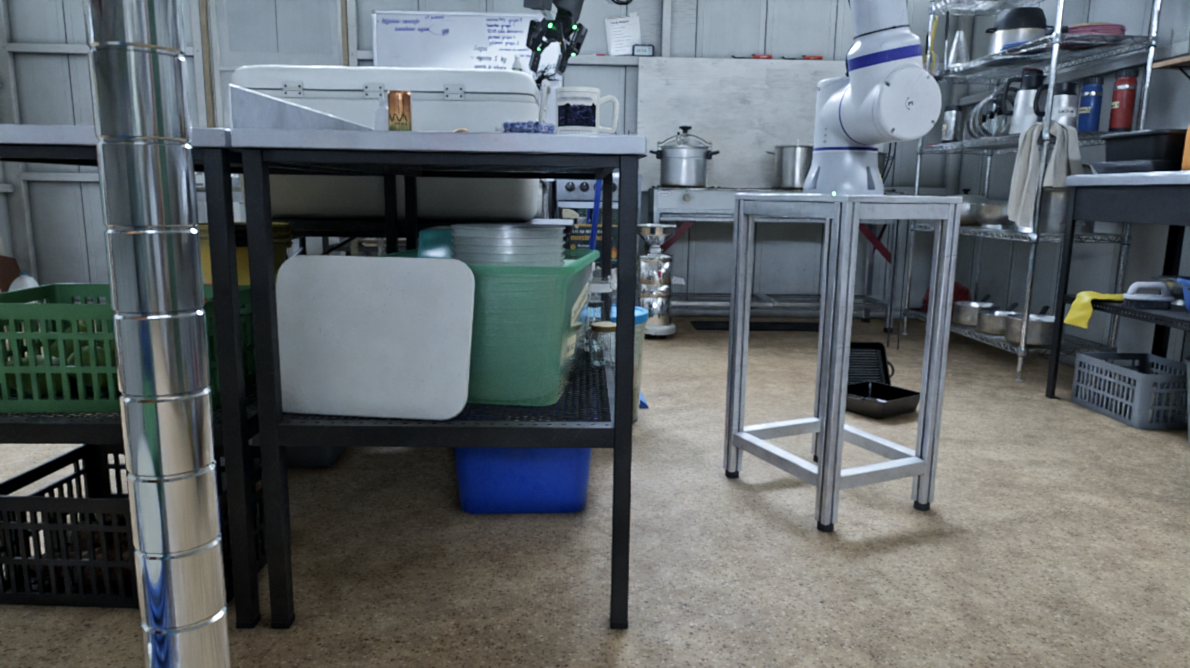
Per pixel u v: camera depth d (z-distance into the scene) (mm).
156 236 228
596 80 4976
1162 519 1991
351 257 1447
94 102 222
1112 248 3611
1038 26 3740
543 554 1742
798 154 4584
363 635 1414
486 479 1928
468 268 1421
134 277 227
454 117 2484
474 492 1935
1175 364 2988
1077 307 2968
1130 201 2744
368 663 1330
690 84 4935
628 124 5019
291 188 2524
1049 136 3275
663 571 1672
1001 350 4198
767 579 1645
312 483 2139
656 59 4903
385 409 1409
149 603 246
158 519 240
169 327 233
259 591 1562
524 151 1282
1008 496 2129
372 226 2523
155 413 235
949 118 4155
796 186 4616
